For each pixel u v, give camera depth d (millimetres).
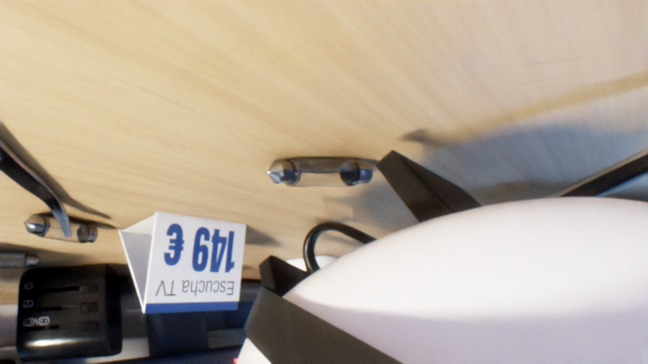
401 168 66
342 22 57
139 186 114
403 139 97
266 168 109
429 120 89
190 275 147
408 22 58
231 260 160
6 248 175
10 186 107
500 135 99
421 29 60
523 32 63
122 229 158
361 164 103
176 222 144
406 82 73
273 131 88
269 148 97
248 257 246
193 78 68
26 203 121
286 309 54
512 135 100
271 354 53
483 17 59
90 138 85
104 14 53
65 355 203
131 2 51
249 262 265
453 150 107
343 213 162
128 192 119
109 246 186
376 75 71
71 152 91
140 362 306
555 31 63
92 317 204
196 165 103
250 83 70
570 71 74
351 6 55
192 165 103
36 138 83
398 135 95
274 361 51
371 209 159
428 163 114
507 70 72
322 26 58
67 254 196
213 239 155
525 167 124
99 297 208
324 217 165
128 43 58
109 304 217
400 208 161
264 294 64
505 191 148
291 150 99
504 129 96
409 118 87
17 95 68
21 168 91
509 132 98
